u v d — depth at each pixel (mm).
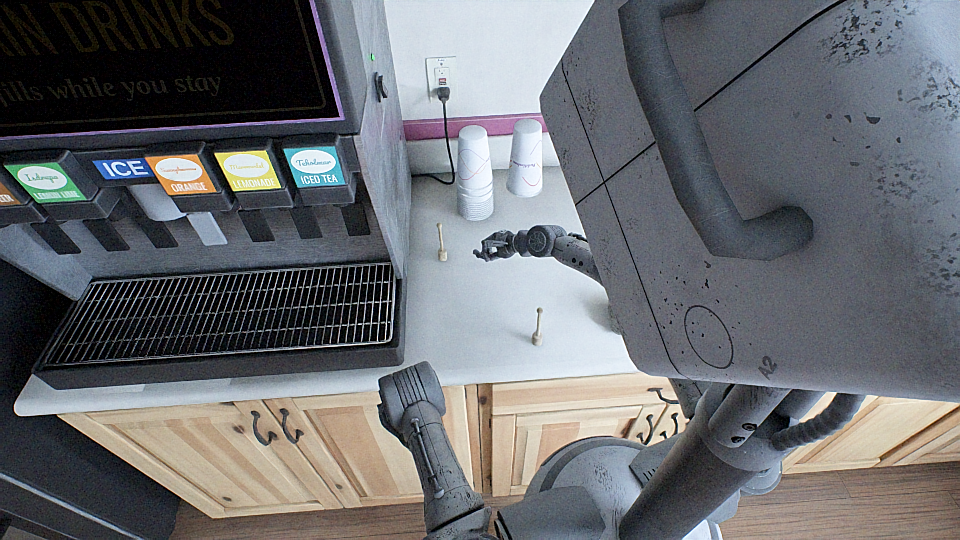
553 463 649
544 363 929
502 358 938
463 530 564
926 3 112
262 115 607
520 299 1032
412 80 1167
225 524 1596
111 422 992
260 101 593
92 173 658
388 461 1244
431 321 1000
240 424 1046
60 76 555
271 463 1205
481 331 981
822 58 120
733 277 170
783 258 148
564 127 257
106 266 968
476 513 575
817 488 1624
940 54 110
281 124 622
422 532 1566
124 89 571
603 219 246
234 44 541
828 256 134
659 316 222
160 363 851
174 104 589
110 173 659
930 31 110
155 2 505
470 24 1079
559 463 640
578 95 234
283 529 1582
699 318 195
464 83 1181
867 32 113
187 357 859
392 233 868
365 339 937
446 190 1277
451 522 573
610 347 948
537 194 1257
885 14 112
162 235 853
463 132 1064
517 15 1072
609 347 948
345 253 984
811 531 1540
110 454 1249
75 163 634
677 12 149
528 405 1057
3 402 975
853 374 138
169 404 914
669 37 167
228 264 990
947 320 111
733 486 344
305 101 597
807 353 150
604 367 928
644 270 223
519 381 980
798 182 136
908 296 117
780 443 291
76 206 666
